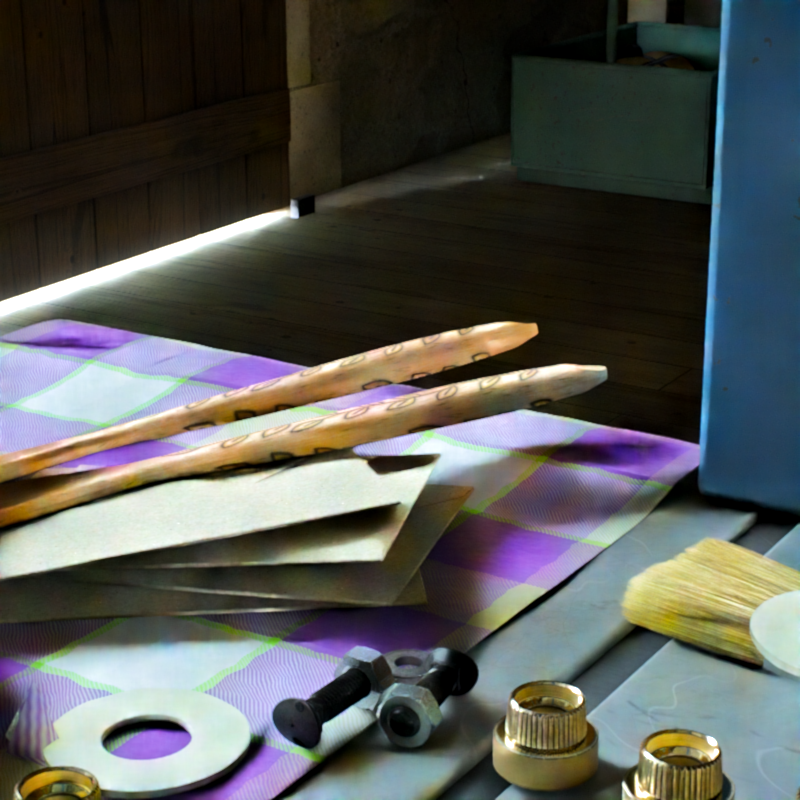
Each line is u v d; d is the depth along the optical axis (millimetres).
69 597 639
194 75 4557
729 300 700
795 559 677
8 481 748
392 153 5482
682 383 3631
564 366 744
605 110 5118
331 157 5210
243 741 544
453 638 614
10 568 619
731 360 706
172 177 4548
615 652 617
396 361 753
